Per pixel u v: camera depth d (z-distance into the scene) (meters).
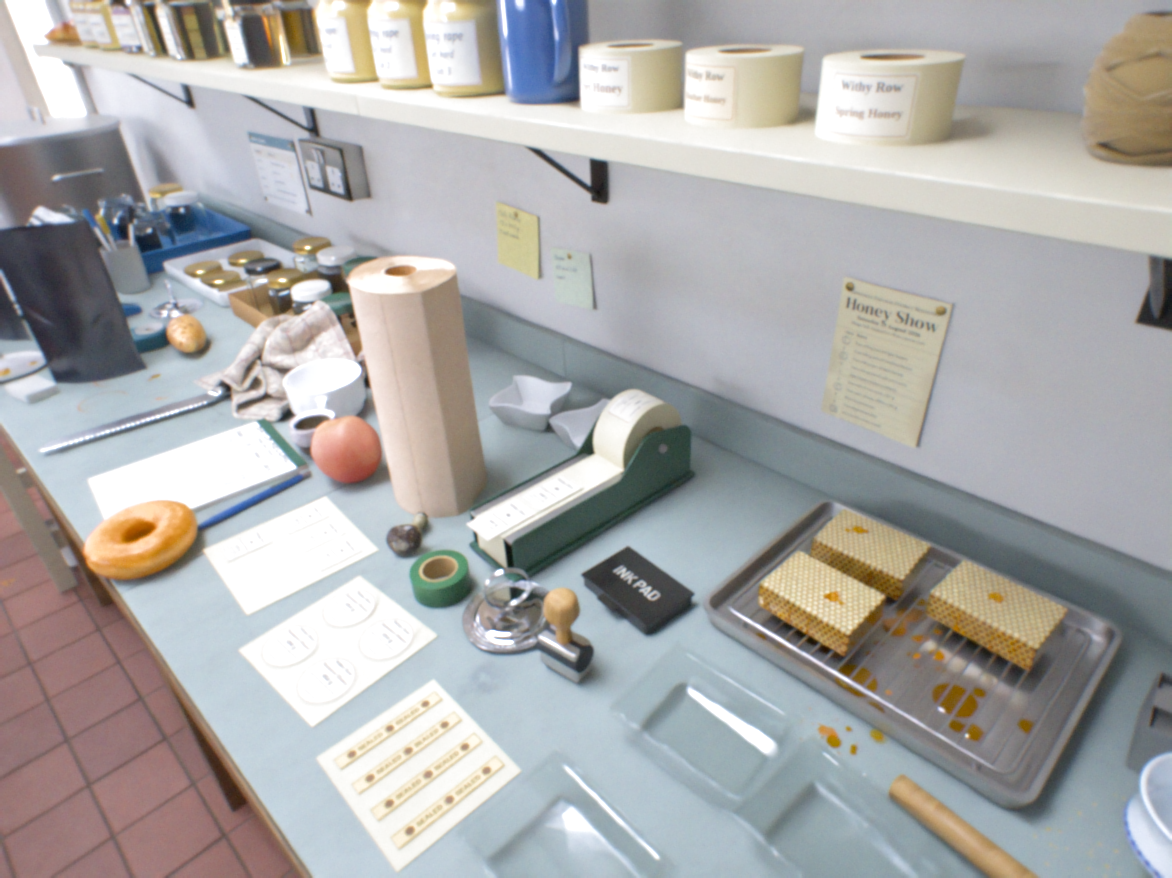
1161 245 0.352
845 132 0.487
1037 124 0.516
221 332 1.283
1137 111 0.393
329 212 1.448
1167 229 0.348
